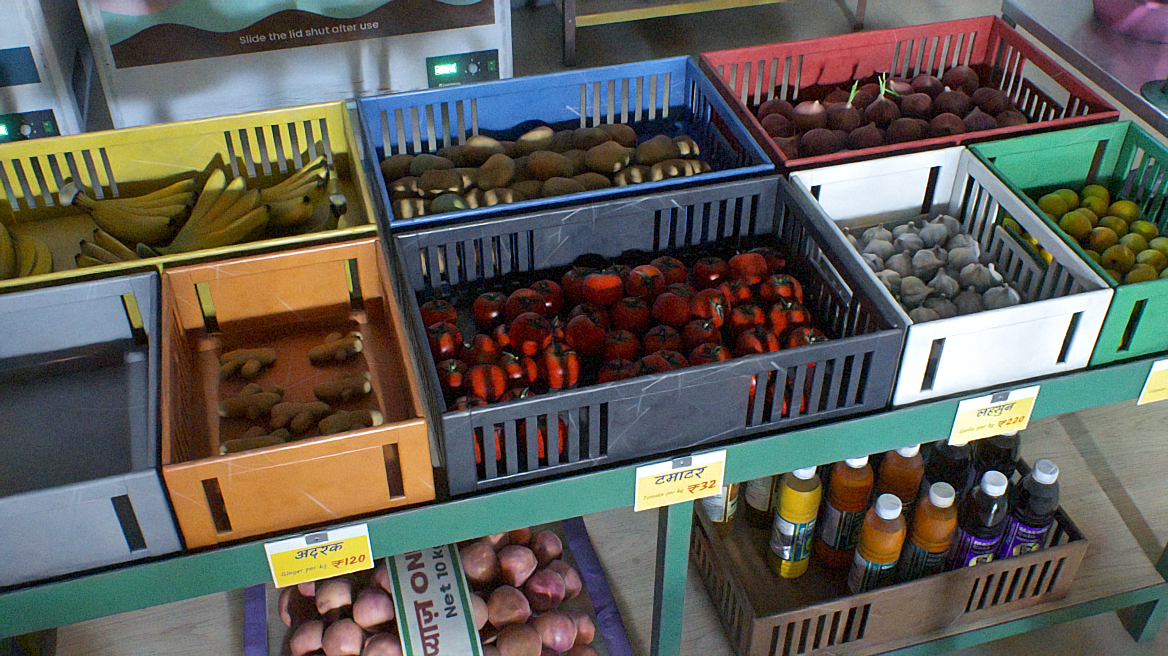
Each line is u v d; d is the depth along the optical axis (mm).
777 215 1622
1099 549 1911
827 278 1514
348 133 1690
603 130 1831
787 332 1504
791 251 1650
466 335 1541
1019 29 3773
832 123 1852
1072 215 1660
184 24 2984
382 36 3148
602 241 1587
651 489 1367
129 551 1229
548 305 1544
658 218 1625
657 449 1355
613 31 3768
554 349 1449
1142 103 1724
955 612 1767
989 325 1376
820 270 1527
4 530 1166
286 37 3078
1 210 1723
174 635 1784
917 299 1539
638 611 1816
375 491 1273
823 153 1794
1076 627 1985
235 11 2999
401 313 1590
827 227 1516
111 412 1428
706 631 1787
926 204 1744
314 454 1214
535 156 1762
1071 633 1975
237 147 1764
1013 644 1958
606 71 1852
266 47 3080
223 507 1293
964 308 1549
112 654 1757
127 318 1463
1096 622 1993
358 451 1229
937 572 1759
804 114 1836
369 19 3108
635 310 1510
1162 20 1820
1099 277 1419
